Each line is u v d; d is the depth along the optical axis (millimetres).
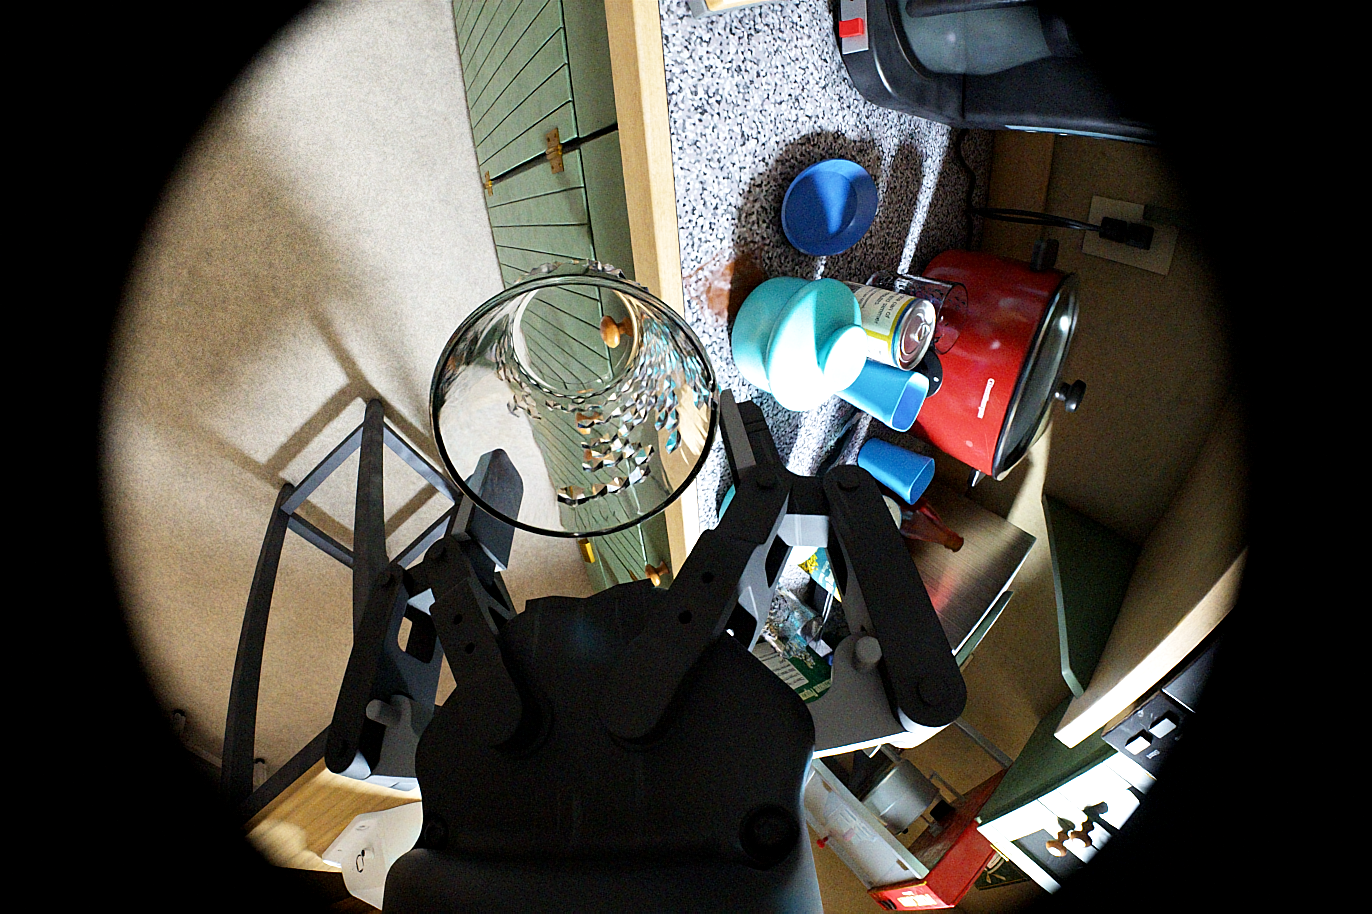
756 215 330
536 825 59
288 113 592
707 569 82
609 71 304
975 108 333
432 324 996
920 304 351
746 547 84
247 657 497
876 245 431
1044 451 620
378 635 95
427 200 856
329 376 897
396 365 986
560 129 420
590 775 64
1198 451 394
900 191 414
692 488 434
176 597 805
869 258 433
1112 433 507
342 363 904
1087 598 454
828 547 104
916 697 59
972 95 328
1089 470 556
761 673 72
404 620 1308
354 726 77
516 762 68
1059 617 456
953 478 784
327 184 713
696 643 72
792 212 341
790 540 106
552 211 530
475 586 98
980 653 864
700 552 86
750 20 242
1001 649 807
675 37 226
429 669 105
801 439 507
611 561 1050
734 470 108
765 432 120
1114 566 483
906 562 77
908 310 340
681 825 55
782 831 52
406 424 1065
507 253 829
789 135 309
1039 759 554
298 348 826
